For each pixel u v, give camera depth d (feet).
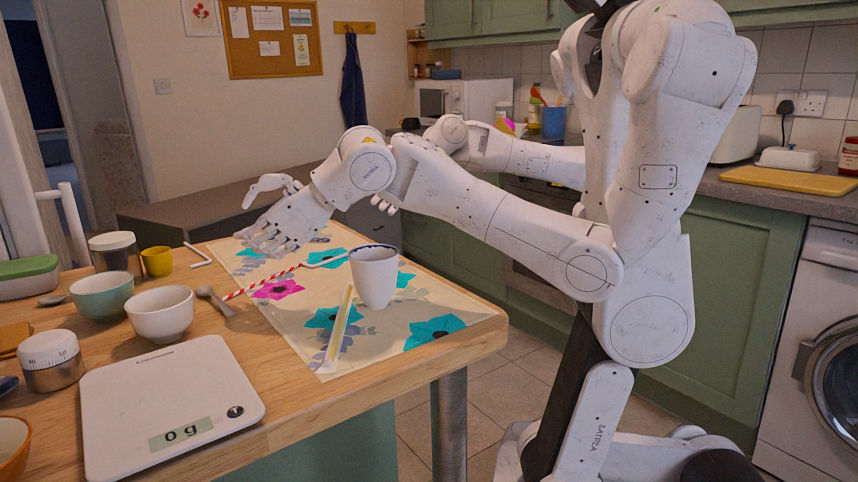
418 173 2.361
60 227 4.667
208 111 9.975
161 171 9.773
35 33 13.995
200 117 9.920
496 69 9.656
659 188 1.879
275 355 2.225
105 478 1.506
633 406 6.296
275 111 10.725
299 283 2.948
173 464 1.633
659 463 3.646
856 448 4.346
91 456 1.594
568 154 3.637
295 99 10.904
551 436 3.238
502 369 7.140
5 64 3.469
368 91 11.841
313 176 2.394
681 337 2.687
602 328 2.687
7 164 3.000
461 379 2.521
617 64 2.222
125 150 11.378
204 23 9.511
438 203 2.368
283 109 10.811
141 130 9.362
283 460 3.267
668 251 2.525
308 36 10.678
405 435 5.941
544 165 3.628
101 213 13.932
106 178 11.814
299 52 10.643
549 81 8.670
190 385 1.935
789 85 5.824
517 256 2.266
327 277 3.017
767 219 4.626
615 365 2.879
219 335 2.408
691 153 1.809
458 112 8.759
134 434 1.684
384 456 3.785
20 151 3.045
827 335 4.374
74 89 12.882
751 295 4.908
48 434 1.786
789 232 4.500
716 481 3.338
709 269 5.196
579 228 2.168
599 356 2.905
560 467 3.132
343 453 3.545
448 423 2.584
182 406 1.816
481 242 8.225
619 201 1.990
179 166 9.932
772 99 5.993
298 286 2.908
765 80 6.011
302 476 3.390
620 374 2.899
